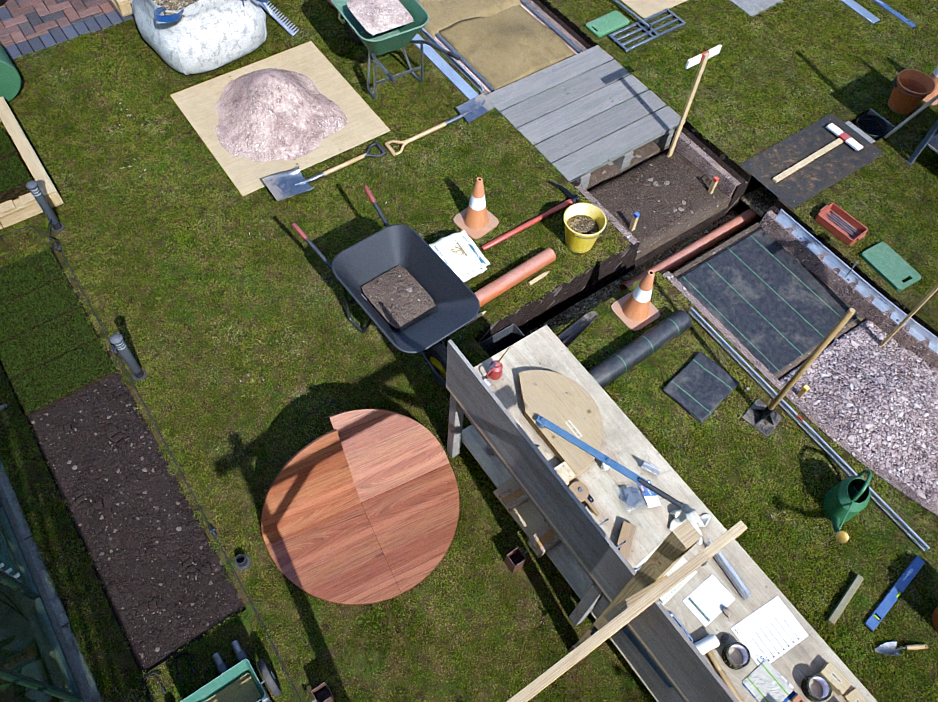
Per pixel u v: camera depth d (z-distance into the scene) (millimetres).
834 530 4573
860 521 4810
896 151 6533
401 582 4477
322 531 4613
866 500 4633
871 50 7234
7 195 5641
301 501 4510
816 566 4639
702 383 5246
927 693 4297
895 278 5790
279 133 6177
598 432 4031
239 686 4029
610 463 3906
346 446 4588
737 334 5743
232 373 5165
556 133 6487
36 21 6945
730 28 7319
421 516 4687
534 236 5893
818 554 4684
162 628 4331
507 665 4283
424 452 4790
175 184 6000
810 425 5146
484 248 5777
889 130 6756
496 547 4626
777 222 6167
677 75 6935
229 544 4561
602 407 4179
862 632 4460
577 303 6121
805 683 3448
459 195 6076
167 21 6048
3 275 5499
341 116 6440
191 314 5394
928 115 6790
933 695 4299
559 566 4374
